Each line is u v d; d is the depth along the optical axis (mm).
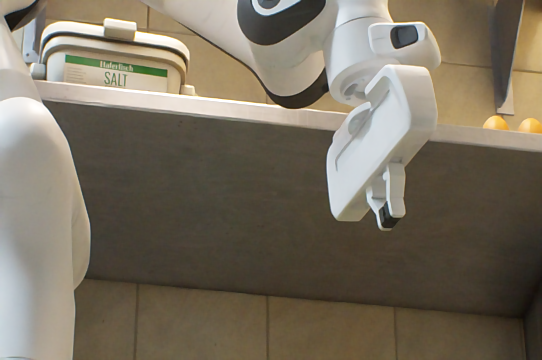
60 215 1707
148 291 2329
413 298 2359
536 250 2261
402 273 2307
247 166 2105
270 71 1848
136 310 2313
